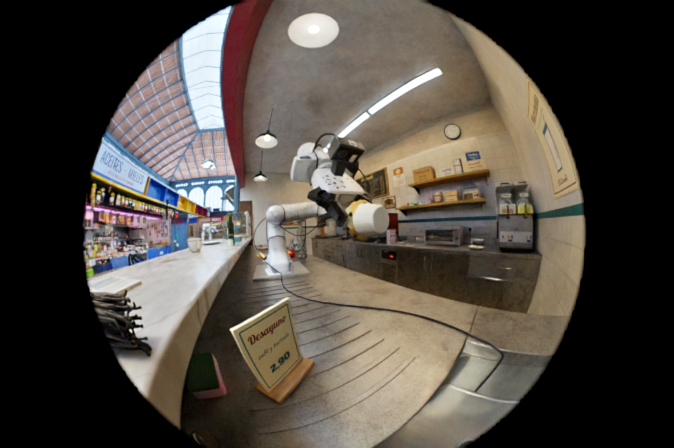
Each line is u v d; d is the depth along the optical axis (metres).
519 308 0.377
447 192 1.401
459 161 1.173
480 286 0.814
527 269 0.388
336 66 0.761
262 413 0.070
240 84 0.616
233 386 0.103
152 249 2.022
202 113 5.101
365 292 0.525
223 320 0.294
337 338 0.279
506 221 0.672
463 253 0.984
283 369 0.150
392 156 2.258
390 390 0.121
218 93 4.103
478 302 0.802
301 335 0.289
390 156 2.296
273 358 0.141
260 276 0.691
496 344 0.099
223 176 12.623
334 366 0.191
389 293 0.492
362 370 0.175
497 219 0.824
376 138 2.225
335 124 1.842
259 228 3.457
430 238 1.597
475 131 0.923
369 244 2.131
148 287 0.082
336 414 0.088
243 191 3.196
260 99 1.081
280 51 0.475
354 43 0.450
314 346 0.252
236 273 0.764
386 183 2.429
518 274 0.471
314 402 0.110
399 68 0.681
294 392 0.127
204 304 0.131
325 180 0.286
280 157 2.782
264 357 0.128
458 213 1.422
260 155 2.523
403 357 0.190
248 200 3.281
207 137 7.556
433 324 0.263
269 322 0.151
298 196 3.991
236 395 0.087
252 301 0.438
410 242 1.905
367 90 1.107
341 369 0.185
